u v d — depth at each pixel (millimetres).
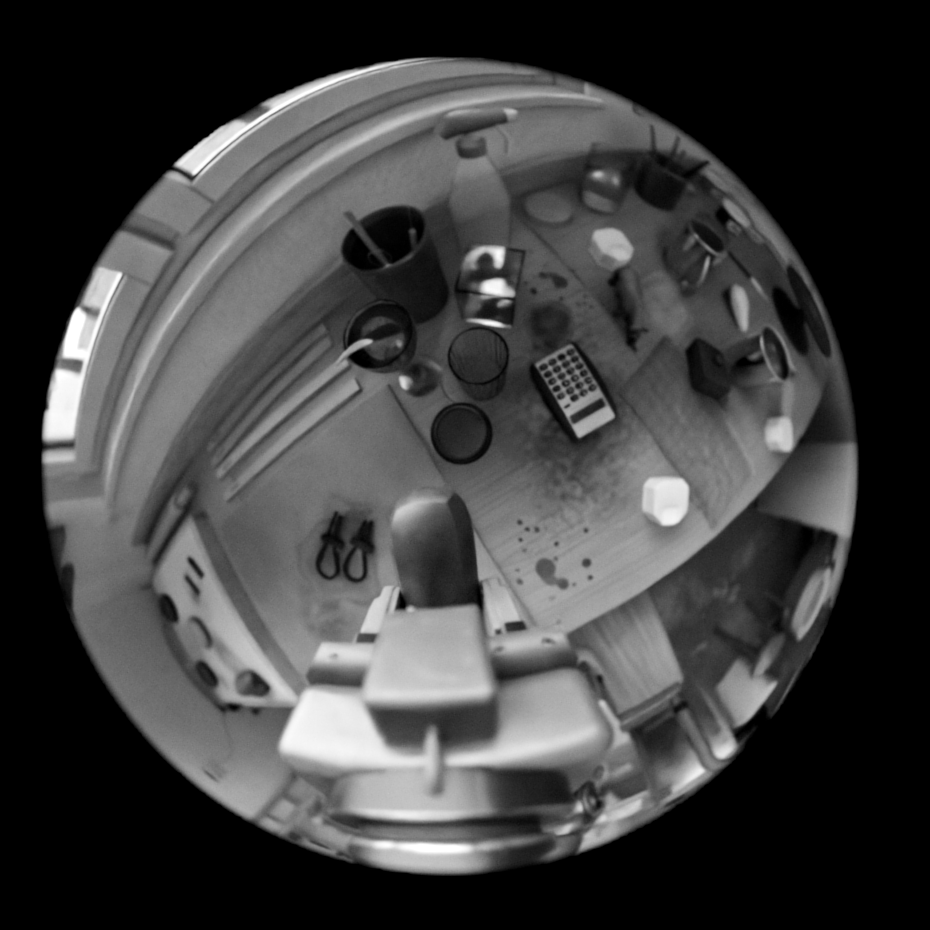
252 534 441
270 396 426
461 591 125
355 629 407
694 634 1034
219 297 260
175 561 473
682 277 281
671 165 179
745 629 938
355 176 213
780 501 722
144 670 611
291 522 419
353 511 395
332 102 94
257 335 355
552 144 232
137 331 221
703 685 996
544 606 361
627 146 216
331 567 408
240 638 433
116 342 183
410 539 119
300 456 409
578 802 148
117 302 137
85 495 253
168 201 85
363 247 276
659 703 263
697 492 308
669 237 286
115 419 268
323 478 402
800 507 565
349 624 409
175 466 455
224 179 127
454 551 121
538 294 342
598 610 346
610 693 441
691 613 1042
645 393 320
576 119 164
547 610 361
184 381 332
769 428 262
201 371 346
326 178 187
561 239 328
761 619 745
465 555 125
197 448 471
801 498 563
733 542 984
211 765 477
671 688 271
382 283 265
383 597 129
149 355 227
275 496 423
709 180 185
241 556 452
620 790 1082
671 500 291
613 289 320
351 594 404
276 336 377
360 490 391
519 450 359
